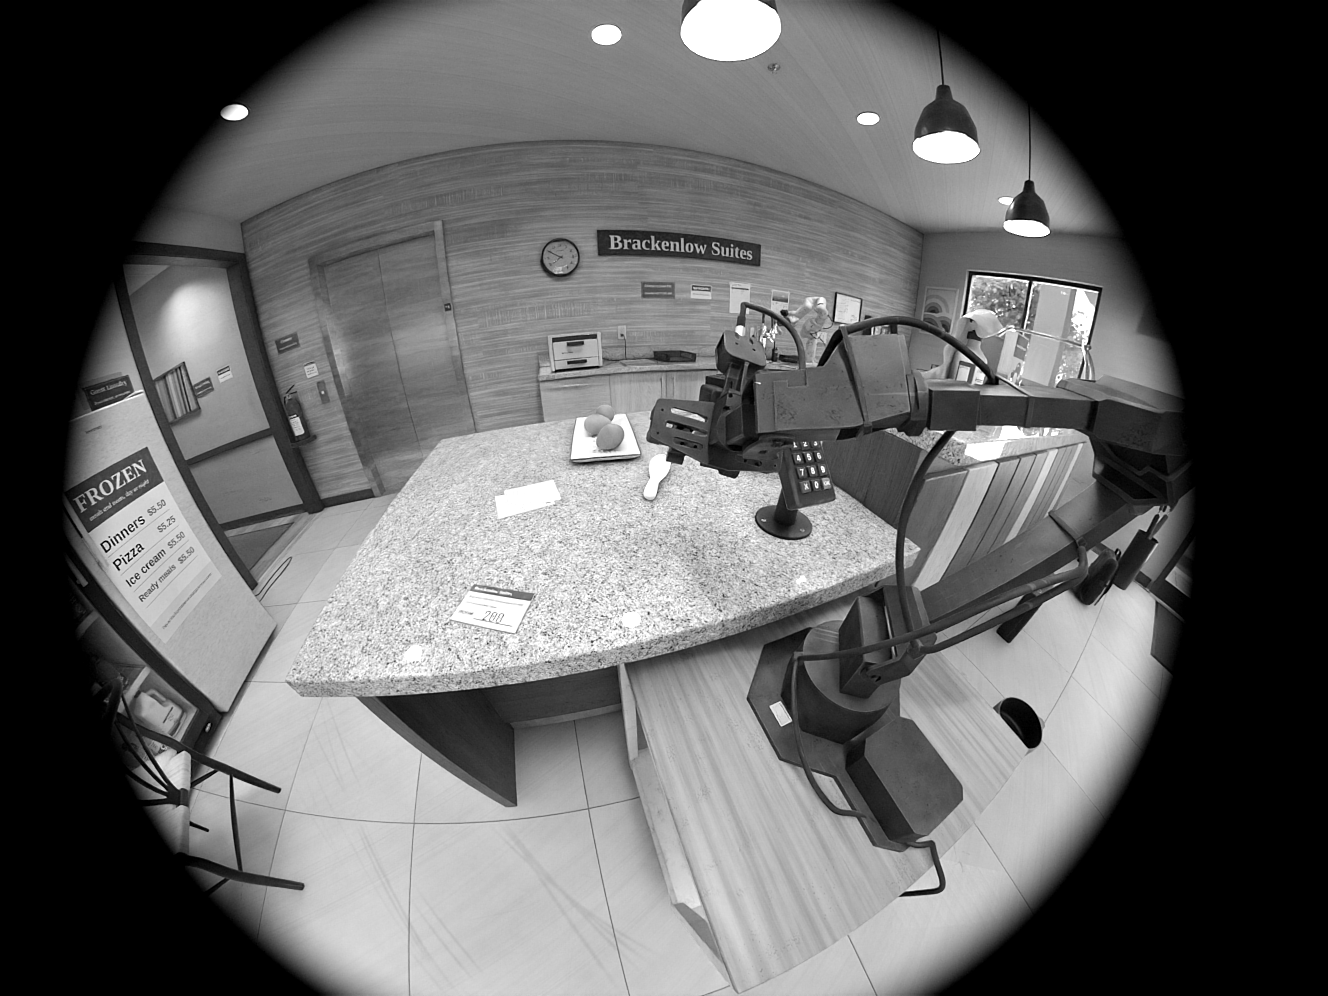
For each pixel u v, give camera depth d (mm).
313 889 398
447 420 2587
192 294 1127
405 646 321
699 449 334
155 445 589
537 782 854
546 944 442
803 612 461
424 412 2492
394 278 1873
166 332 1128
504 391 2526
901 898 409
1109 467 105
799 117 1155
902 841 169
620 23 591
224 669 818
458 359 2275
